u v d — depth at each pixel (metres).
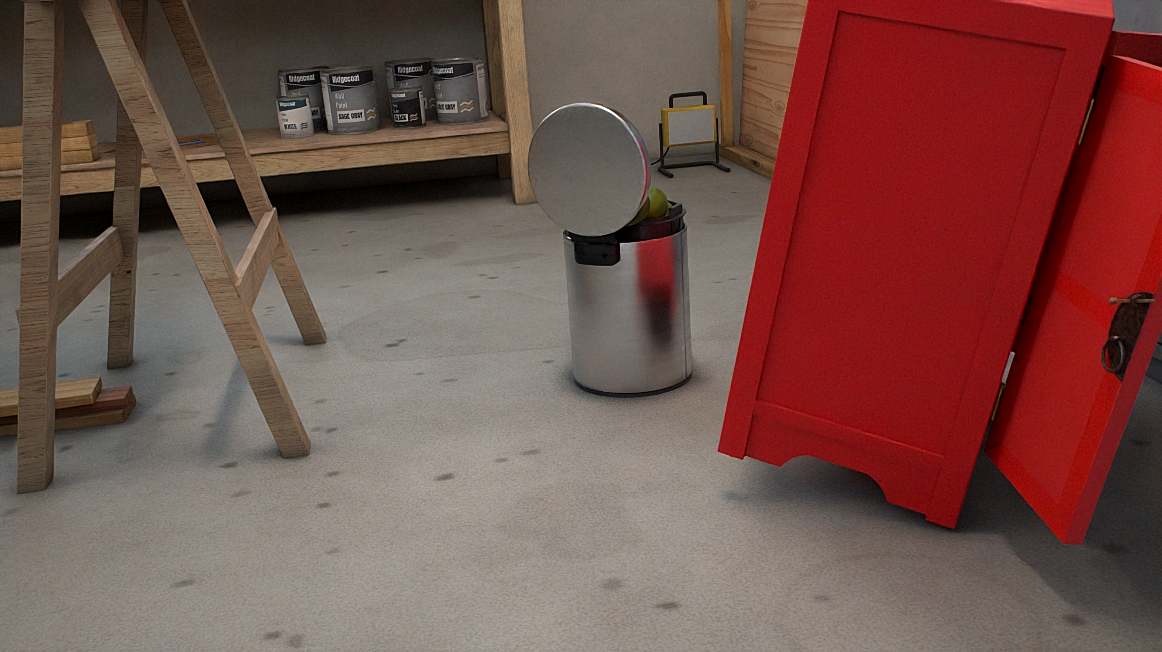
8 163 3.058
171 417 1.789
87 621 1.204
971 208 1.139
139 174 1.987
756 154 3.681
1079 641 1.047
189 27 1.898
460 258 2.709
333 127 3.328
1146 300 0.969
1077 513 1.068
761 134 3.673
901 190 1.164
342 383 1.890
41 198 1.425
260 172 3.177
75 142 3.075
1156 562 1.171
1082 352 1.074
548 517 1.364
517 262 2.630
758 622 1.114
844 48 1.142
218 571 1.291
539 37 3.780
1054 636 1.057
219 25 3.579
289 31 3.625
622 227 1.609
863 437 1.269
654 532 1.309
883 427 1.260
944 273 1.173
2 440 1.742
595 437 1.593
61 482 1.569
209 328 2.270
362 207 3.454
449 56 3.744
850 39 1.137
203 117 3.659
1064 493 1.086
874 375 1.245
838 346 1.252
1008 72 1.082
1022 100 1.085
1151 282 0.977
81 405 1.766
